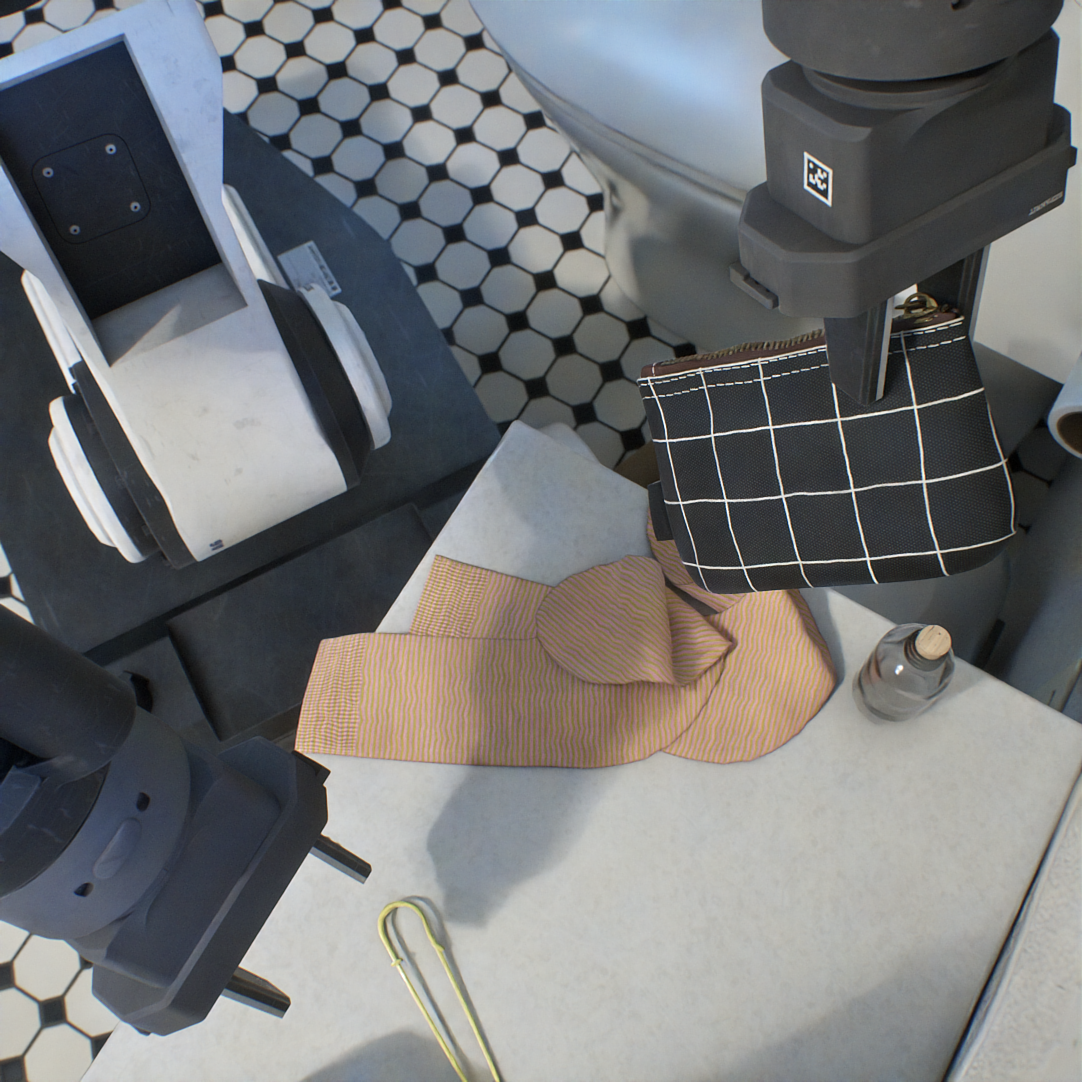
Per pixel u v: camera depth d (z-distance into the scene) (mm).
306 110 1642
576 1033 697
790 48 407
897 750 748
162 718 1168
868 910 719
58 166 745
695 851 729
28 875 460
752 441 551
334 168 1613
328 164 1615
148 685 1178
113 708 446
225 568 1260
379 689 756
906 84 410
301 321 835
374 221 1588
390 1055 693
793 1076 690
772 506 552
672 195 1177
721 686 756
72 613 1245
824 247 436
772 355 539
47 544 1268
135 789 482
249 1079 689
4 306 1355
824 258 434
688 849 729
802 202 444
